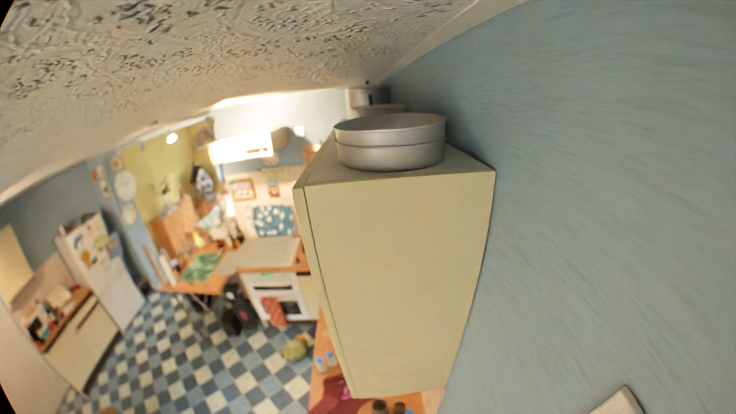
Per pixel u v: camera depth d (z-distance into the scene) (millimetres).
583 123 164
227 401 1558
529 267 274
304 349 2098
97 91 207
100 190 2117
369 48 526
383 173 356
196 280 1912
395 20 317
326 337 1439
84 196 1873
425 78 644
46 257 1047
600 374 128
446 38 416
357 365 529
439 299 444
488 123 350
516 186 297
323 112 2158
